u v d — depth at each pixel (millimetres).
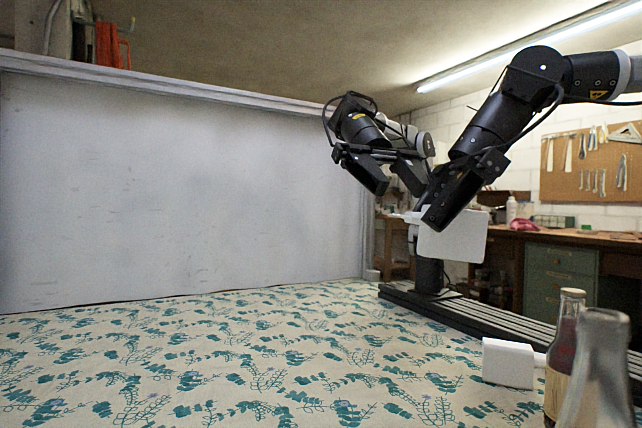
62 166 857
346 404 485
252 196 1091
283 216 1148
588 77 392
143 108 941
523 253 2519
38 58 789
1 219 810
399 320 832
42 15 1686
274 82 3687
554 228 2682
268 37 2657
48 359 596
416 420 454
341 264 1257
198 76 3558
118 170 924
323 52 2905
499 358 543
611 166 2689
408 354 648
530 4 2136
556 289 2314
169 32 2614
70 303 880
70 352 624
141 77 889
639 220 2552
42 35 1689
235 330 745
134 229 940
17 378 533
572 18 2277
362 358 628
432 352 660
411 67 3185
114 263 928
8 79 809
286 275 1160
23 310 829
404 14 2284
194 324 775
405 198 4864
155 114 953
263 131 1098
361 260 1267
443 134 4252
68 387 511
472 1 2119
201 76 3556
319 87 3817
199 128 1010
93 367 572
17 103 816
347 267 1278
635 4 1988
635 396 497
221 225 1053
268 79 3599
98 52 1829
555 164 3058
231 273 1078
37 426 425
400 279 4779
